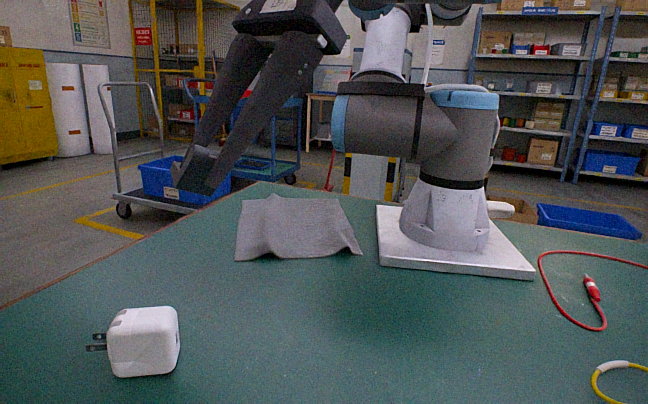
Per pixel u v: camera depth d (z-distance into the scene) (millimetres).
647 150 3664
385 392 261
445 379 274
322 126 4815
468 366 288
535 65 4059
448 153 446
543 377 279
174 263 427
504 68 4185
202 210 601
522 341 319
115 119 4925
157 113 2534
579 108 3627
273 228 518
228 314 340
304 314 346
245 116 257
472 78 4342
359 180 2576
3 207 2451
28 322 312
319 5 243
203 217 571
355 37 2324
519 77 4151
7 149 3272
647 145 3849
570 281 424
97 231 2162
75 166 3596
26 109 3378
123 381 258
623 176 3634
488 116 429
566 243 532
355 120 465
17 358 272
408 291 392
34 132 3478
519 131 3895
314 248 481
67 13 4092
